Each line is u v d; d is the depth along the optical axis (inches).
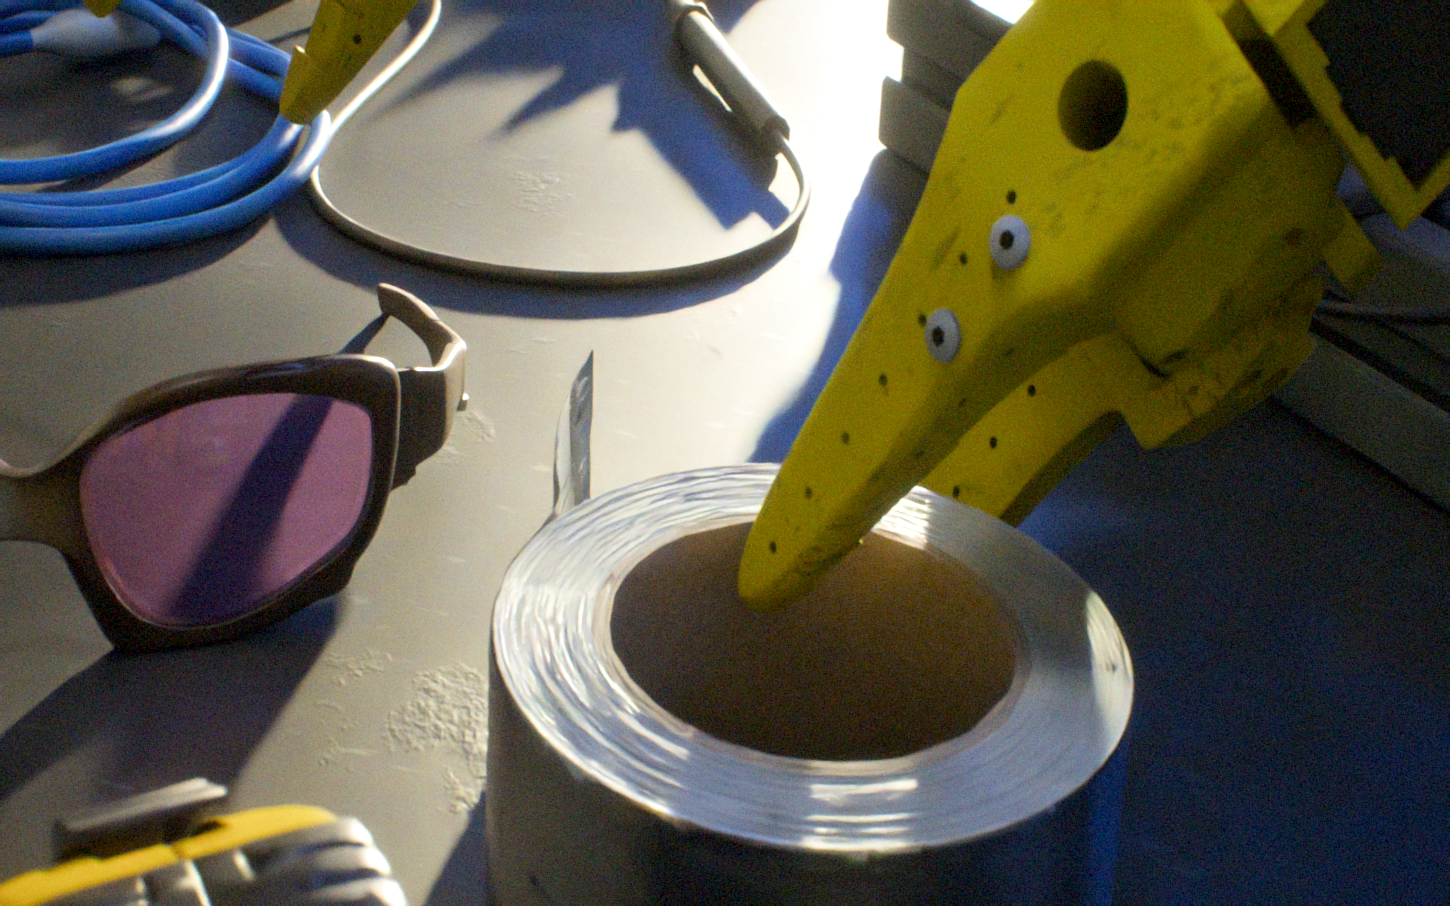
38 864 13.33
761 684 14.23
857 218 23.08
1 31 25.83
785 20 28.70
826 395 12.97
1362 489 18.74
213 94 24.04
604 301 20.83
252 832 8.53
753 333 20.48
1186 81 11.72
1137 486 18.48
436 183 23.03
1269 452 19.20
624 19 28.23
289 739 14.57
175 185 21.89
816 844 11.11
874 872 11.14
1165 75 11.78
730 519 13.84
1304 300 13.50
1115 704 12.40
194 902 8.00
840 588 14.01
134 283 20.39
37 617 15.59
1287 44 11.53
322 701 14.97
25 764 14.15
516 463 18.01
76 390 18.52
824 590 14.03
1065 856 11.74
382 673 15.30
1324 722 15.68
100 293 20.15
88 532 14.98
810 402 19.35
